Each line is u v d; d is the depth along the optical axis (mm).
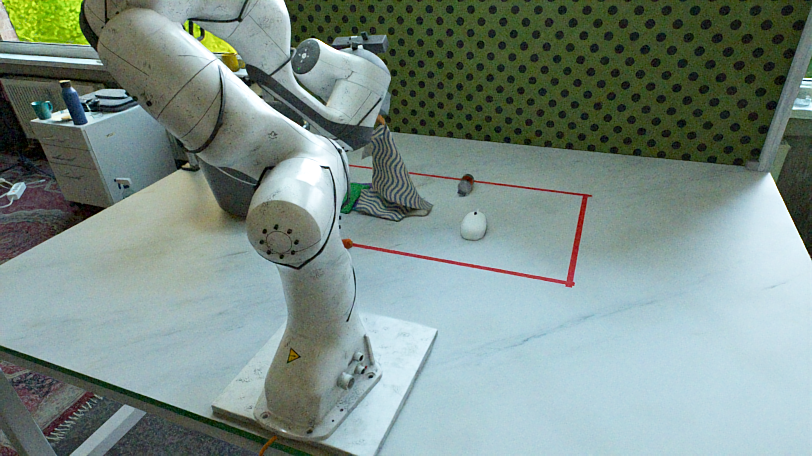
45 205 3385
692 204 1340
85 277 1168
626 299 1018
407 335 932
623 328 947
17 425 1270
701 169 1521
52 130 2975
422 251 1201
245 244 1262
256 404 799
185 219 1389
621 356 887
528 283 1077
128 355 942
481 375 862
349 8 1741
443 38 1671
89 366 922
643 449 731
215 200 1481
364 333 815
